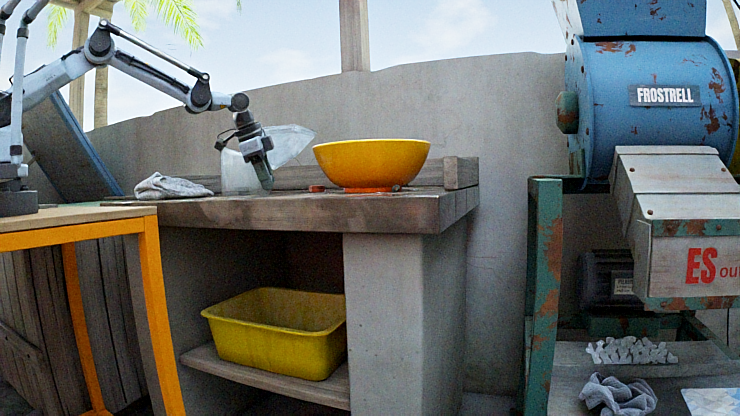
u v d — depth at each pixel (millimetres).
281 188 1444
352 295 699
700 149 558
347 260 698
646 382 549
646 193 518
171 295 959
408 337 662
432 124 1283
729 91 517
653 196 511
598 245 1095
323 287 1501
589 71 638
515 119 1172
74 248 903
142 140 1884
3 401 1028
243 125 879
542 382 581
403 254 655
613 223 1071
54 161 1817
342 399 766
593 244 1101
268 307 1184
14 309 891
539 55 1126
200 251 1068
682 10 569
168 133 1793
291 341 843
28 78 582
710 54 546
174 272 974
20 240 452
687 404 488
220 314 1003
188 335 1006
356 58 1394
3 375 1081
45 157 1828
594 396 526
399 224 603
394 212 604
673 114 573
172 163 1794
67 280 889
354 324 703
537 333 582
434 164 1209
